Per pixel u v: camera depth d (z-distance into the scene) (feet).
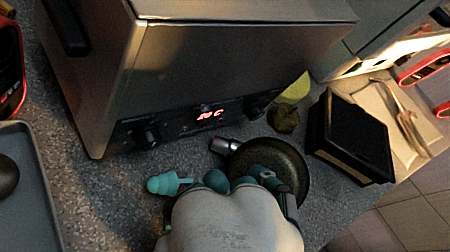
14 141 0.962
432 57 2.495
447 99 3.523
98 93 0.780
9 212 0.869
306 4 0.907
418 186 3.938
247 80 1.026
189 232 0.564
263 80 1.104
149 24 0.551
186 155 1.259
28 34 1.188
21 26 1.191
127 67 0.637
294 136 1.677
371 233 4.580
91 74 0.786
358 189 1.714
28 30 1.196
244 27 0.715
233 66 0.873
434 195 3.840
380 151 1.681
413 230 4.125
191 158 1.264
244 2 0.733
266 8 0.773
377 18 1.702
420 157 2.196
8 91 0.897
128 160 1.123
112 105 0.749
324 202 1.527
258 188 0.625
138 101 0.788
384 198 4.298
